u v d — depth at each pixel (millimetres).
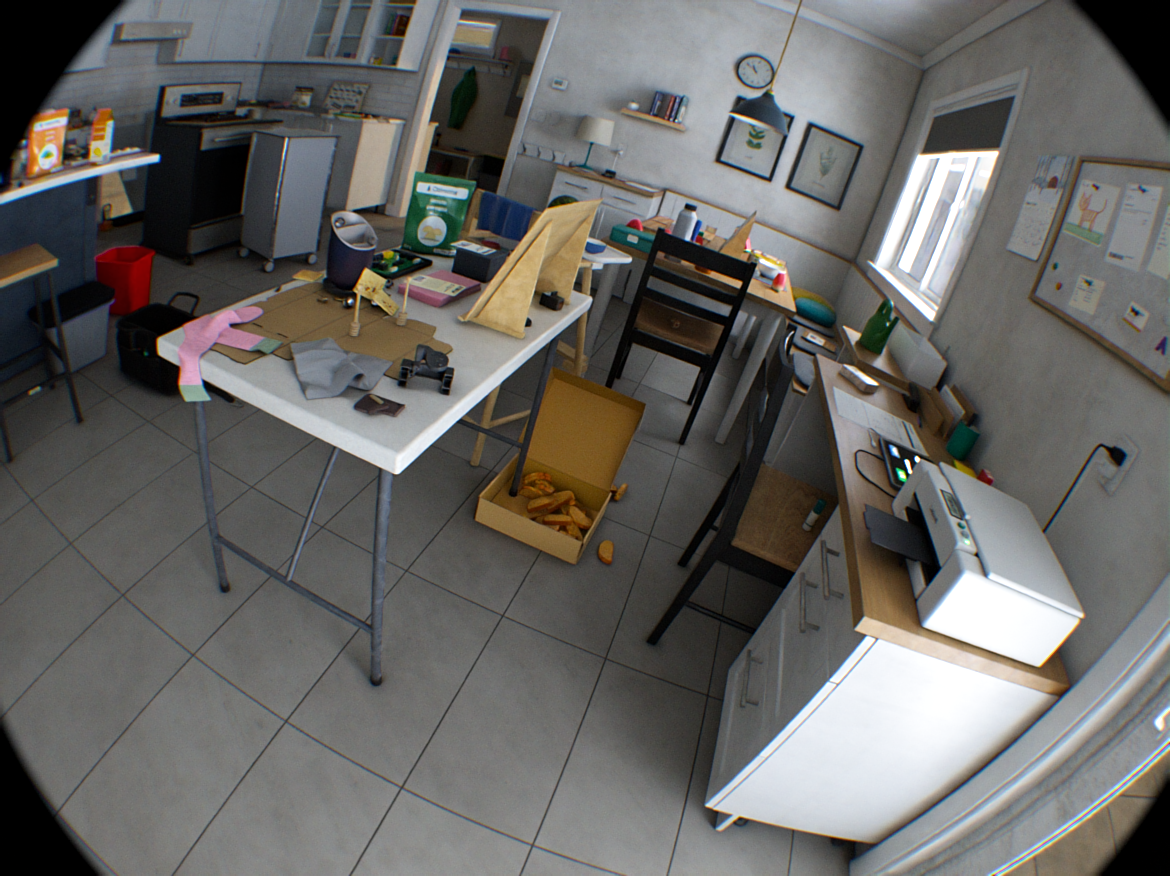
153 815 749
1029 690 776
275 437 1911
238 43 3625
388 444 856
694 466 2589
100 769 757
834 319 3567
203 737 965
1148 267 794
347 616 1180
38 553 1084
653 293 2433
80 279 1825
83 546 1195
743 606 1901
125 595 1153
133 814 722
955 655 784
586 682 1478
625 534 2056
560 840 1071
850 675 852
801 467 2083
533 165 4404
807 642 1069
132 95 3049
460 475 2065
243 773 943
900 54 3194
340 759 1074
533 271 1243
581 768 1250
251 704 1092
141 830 704
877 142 3616
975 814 828
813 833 1196
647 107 3969
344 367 945
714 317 2422
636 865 1054
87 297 1733
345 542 1629
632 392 3041
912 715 862
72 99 2433
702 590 1916
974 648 788
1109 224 965
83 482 1370
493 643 1501
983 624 762
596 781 1228
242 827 837
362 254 1219
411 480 1961
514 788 1157
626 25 3669
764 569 1431
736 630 1795
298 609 1372
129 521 1349
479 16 6091
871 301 3194
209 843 768
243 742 1004
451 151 6744
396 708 1240
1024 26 1495
